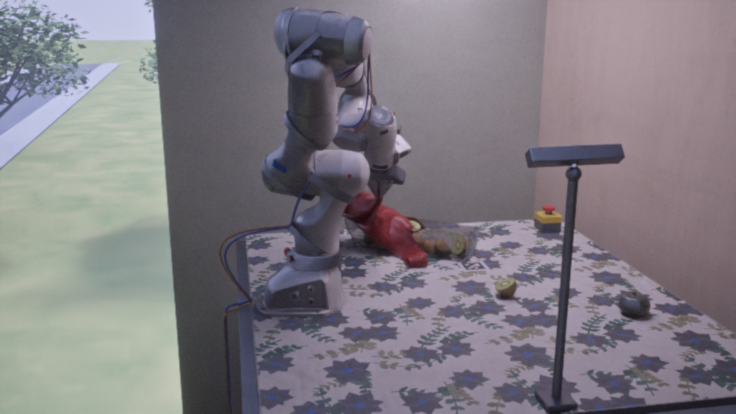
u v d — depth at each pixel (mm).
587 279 2001
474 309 1804
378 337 1652
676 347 1609
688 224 1991
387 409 1361
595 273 2046
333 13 1585
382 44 2604
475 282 1978
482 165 2812
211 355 2764
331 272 1779
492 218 2881
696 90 1928
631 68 2207
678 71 1995
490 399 1396
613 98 2312
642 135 2172
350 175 1708
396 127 1926
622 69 2254
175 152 2539
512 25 2694
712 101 1871
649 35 2112
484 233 2398
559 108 2659
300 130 1621
